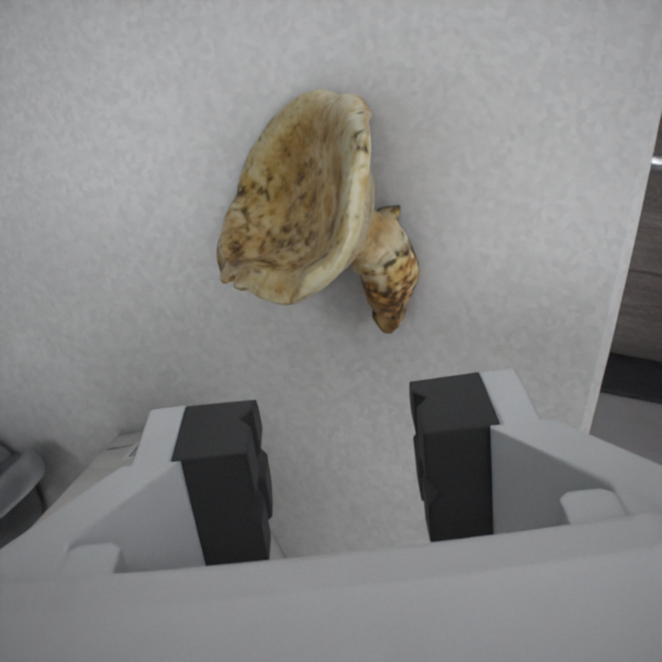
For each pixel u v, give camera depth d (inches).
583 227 8.43
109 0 8.83
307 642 2.24
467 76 8.09
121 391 11.34
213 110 9.07
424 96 8.32
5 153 10.16
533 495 3.71
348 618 2.30
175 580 2.58
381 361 9.88
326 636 2.25
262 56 8.63
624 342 45.98
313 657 2.18
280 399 10.57
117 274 10.47
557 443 3.61
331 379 10.21
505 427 3.83
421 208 8.87
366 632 2.24
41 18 9.16
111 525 3.50
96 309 10.83
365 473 10.70
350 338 9.86
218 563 4.17
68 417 11.88
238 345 10.39
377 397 10.12
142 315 10.64
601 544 2.46
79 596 2.53
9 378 11.91
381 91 8.43
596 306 8.76
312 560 2.61
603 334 8.88
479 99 8.16
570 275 8.70
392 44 8.17
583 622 2.17
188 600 2.44
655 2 7.23
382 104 8.49
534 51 7.79
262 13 8.41
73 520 3.45
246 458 3.92
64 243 10.50
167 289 10.34
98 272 10.55
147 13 8.77
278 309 9.98
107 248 10.33
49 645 2.31
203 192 9.57
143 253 10.20
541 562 2.41
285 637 2.26
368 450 10.52
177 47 8.86
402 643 2.19
